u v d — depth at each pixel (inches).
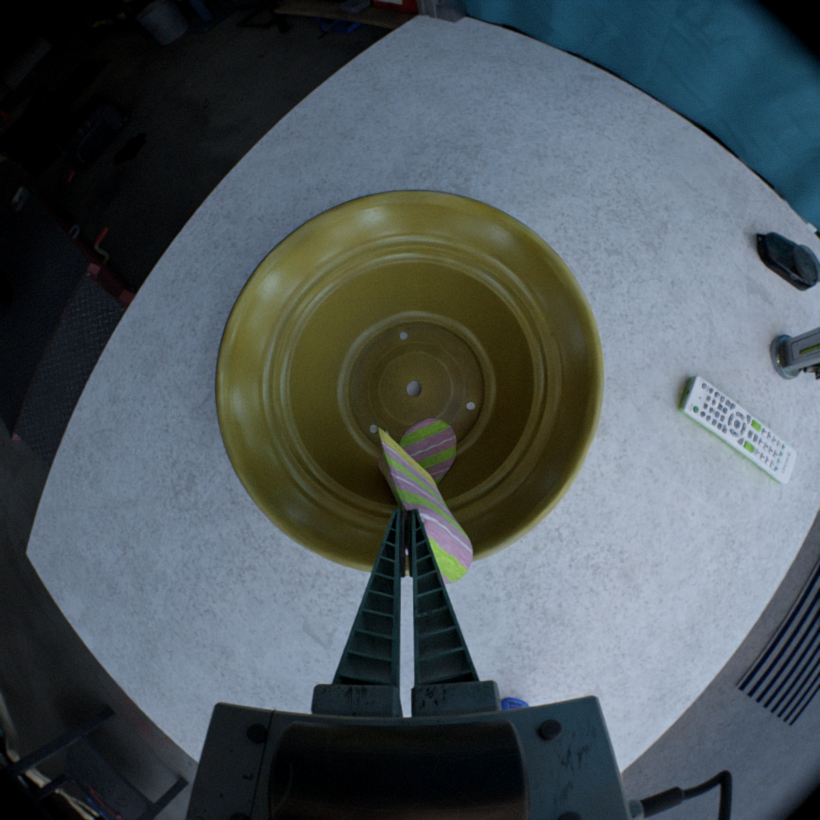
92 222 60.70
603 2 12.55
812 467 14.81
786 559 14.71
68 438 20.31
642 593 15.84
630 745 15.08
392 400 17.35
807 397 15.10
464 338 17.13
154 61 65.21
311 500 14.28
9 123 46.46
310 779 2.43
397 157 18.64
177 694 18.29
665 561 15.81
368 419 17.70
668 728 14.86
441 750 2.74
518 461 13.98
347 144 19.08
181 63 62.84
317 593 17.65
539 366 14.23
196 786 2.57
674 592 15.61
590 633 16.02
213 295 19.35
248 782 2.74
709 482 15.76
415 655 4.92
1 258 41.44
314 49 57.07
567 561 16.43
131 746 52.48
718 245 16.27
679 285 16.49
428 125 18.60
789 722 13.13
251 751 3.09
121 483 19.44
